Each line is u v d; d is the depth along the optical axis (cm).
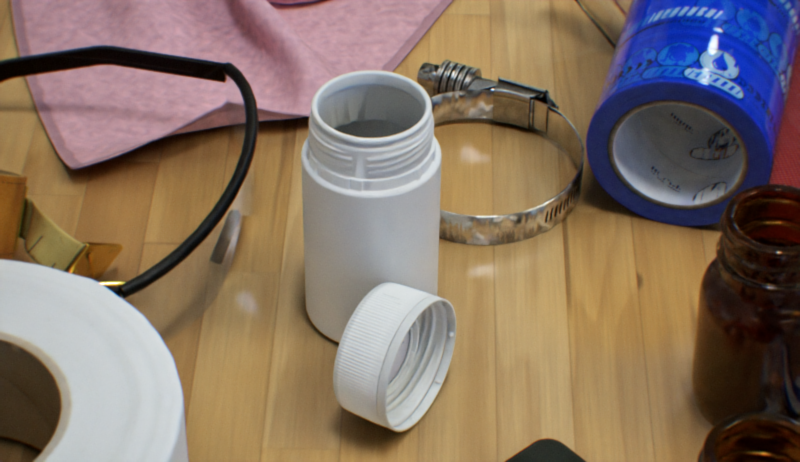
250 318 75.3
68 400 64.4
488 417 71.4
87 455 62.6
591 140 78.1
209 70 81.7
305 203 71.3
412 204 69.8
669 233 79.5
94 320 67.3
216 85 86.8
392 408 71.3
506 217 77.8
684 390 72.6
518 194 81.3
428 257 72.4
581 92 86.9
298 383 72.6
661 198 79.4
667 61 76.1
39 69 83.3
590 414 71.6
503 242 78.8
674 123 82.8
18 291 68.4
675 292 76.8
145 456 62.5
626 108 76.5
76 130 84.1
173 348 74.0
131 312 67.7
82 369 65.5
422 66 85.4
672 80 75.1
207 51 88.8
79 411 64.1
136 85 86.7
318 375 73.0
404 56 88.6
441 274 77.4
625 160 79.4
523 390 72.5
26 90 86.5
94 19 90.5
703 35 77.2
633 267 77.9
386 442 70.4
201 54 88.5
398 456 69.9
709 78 75.3
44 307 67.8
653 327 75.2
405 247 70.9
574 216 80.3
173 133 82.6
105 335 66.8
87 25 90.2
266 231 79.3
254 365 73.3
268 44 87.5
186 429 70.8
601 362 73.7
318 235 71.3
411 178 69.4
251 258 78.0
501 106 84.0
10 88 86.6
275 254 78.2
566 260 78.1
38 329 67.0
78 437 63.2
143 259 77.9
